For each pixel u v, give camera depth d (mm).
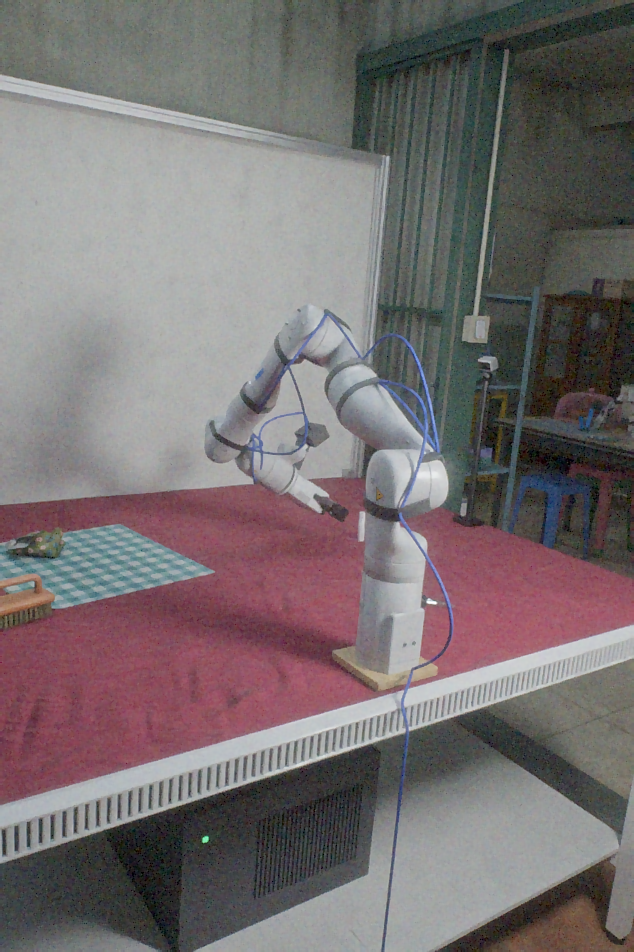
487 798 1882
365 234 2350
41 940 1384
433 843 1710
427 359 2705
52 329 1903
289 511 2062
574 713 2786
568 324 6714
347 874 1566
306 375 2349
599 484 4589
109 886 1519
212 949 1393
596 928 1815
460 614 1461
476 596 1558
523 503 5766
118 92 2432
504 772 1993
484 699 1225
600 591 1640
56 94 1767
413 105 2631
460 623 1420
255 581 1548
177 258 2040
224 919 1408
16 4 2226
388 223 2829
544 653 1329
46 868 1553
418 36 2563
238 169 2078
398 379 2838
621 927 1754
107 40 2381
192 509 2012
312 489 1704
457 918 1506
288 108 2761
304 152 2169
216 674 1164
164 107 2521
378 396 1251
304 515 2035
